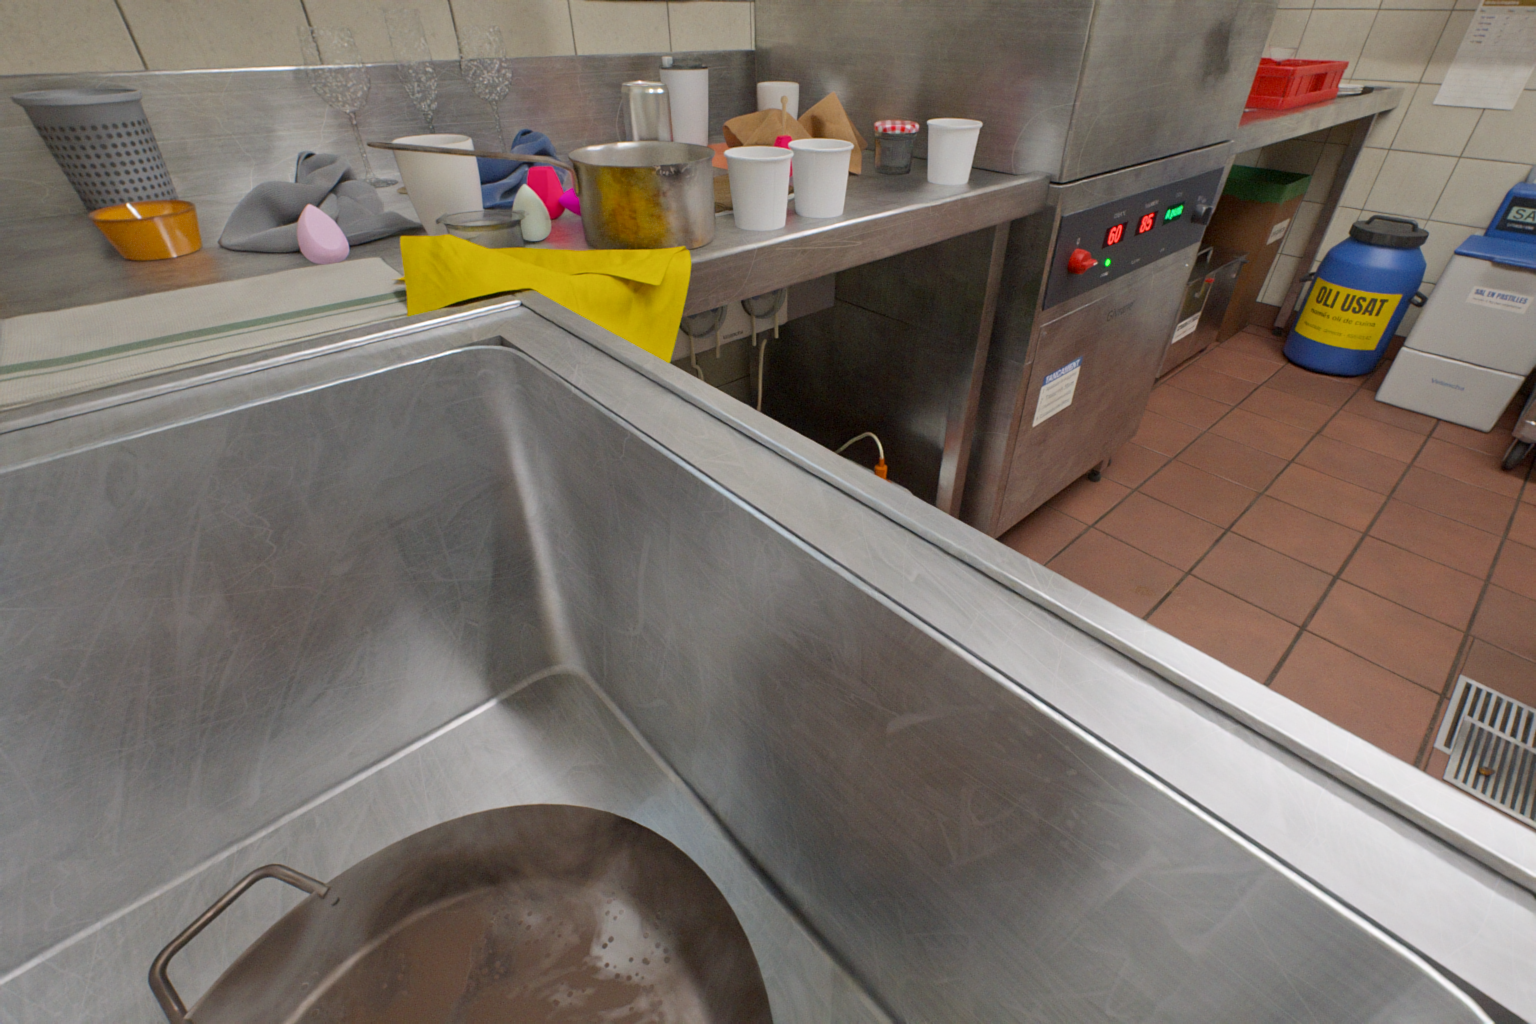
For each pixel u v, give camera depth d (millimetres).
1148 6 1046
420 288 602
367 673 558
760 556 353
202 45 918
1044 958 302
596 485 481
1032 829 276
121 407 426
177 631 454
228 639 477
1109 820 244
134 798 478
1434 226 2479
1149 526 1831
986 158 1171
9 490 373
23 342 539
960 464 1398
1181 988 248
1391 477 2033
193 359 518
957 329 1348
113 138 798
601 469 464
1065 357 1376
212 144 949
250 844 541
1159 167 1303
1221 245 2695
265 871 474
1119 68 1064
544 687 668
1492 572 1695
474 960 474
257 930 491
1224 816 215
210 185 965
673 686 517
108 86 863
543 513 583
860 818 379
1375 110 2247
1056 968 299
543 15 1173
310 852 536
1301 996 212
